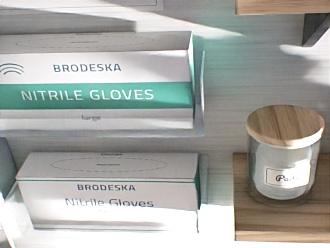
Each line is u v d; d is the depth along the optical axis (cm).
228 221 79.0
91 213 70.0
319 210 58.6
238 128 67.6
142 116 58.9
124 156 69.5
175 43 54.8
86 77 56.1
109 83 56.4
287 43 59.3
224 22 58.3
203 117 67.0
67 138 71.2
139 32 58.4
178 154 69.2
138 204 68.0
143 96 57.1
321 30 49.9
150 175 65.4
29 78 56.9
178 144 70.2
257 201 60.6
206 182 74.2
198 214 68.3
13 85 57.7
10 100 59.1
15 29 61.2
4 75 57.0
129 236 83.2
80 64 55.2
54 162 69.3
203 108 66.1
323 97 63.4
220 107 65.7
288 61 60.7
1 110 60.1
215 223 79.5
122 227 71.3
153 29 59.6
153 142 70.3
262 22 57.9
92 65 55.1
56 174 66.8
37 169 68.0
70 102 58.5
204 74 62.9
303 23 57.6
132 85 56.3
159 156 69.0
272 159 56.8
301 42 59.0
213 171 72.7
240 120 66.7
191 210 67.9
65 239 85.1
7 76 57.0
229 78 62.9
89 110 58.9
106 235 83.6
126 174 65.9
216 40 59.8
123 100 57.6
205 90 64.3
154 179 65.0
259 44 59.7
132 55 54.0
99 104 58.3
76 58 54.8
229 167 72.0
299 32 58.3
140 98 57.3
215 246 82.9
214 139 69.1
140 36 57.2
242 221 57.7
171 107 57.7
